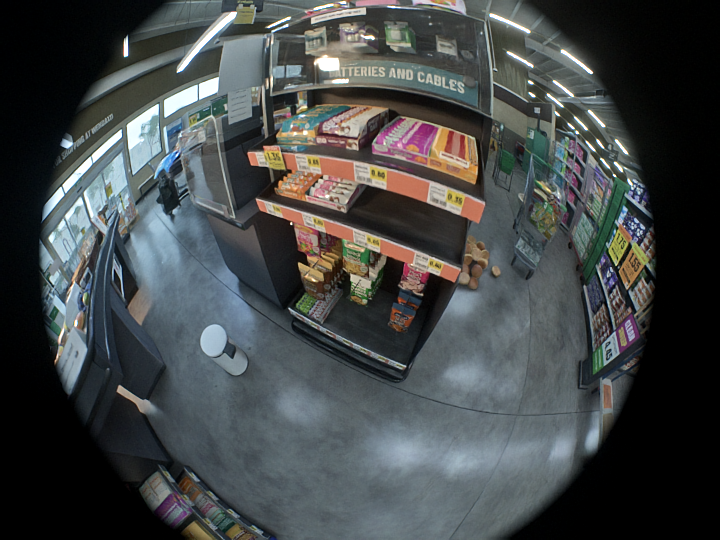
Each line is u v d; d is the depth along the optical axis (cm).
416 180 36.0
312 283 92.4
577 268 136.5
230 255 118.0
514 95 354.4
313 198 61.4
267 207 63.1
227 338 84.7
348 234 53.5
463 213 35.2
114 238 75.6
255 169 79.0
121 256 95.4
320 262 93.8
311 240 77.5
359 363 102.0
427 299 103.3
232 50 27.9
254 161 53.4
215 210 81.4
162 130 307.0
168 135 322.0
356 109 57.2
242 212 78.0
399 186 39.0
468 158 38.9
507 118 469.2
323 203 61.0
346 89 58.0
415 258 47.5
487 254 150.3
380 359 89.0
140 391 50.4
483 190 33.9
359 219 57.4
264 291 120.4
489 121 40.3
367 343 94.4
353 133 47.3
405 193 39.5
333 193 59.1
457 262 47.0
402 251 48.1
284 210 59.7
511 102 394.3
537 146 301.4
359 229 50.9
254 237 87.7
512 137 513.3
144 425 32.2
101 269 35.3
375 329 99.3
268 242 94.2
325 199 60.5
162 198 160.8
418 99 49.9
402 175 36.8
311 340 111.0
